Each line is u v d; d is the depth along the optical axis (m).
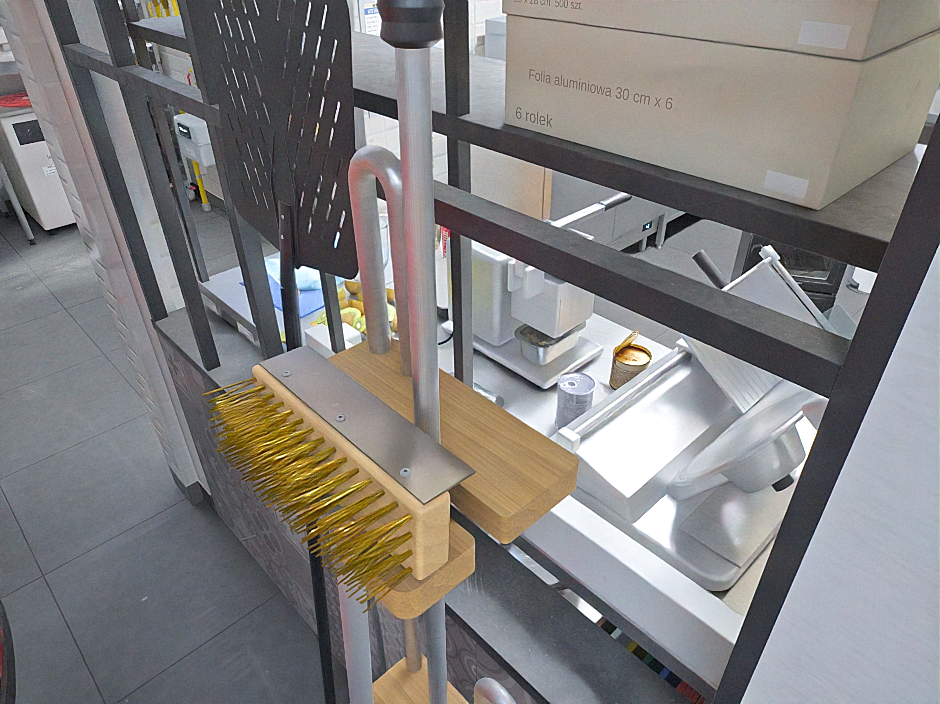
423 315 0.409
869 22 0.514
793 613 0.574
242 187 1.043
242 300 1.859
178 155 4.904
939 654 0.487
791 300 1.268
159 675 1.895
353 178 0.522
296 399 0.462
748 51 0.586
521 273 1.370
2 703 1.004
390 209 0.500
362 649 0.562
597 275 0.584
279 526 1.795
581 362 1.552
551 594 1.147
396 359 0.610
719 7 0.589
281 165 0.928
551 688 1.012
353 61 1.156
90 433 2.755
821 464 0.495
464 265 0.991
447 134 0.887
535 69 0.764
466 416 0.543
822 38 0.542
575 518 1.058
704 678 0.953
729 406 1.298
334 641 1.865
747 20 0.577
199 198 4.893
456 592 1.153
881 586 0.499
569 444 1.156
